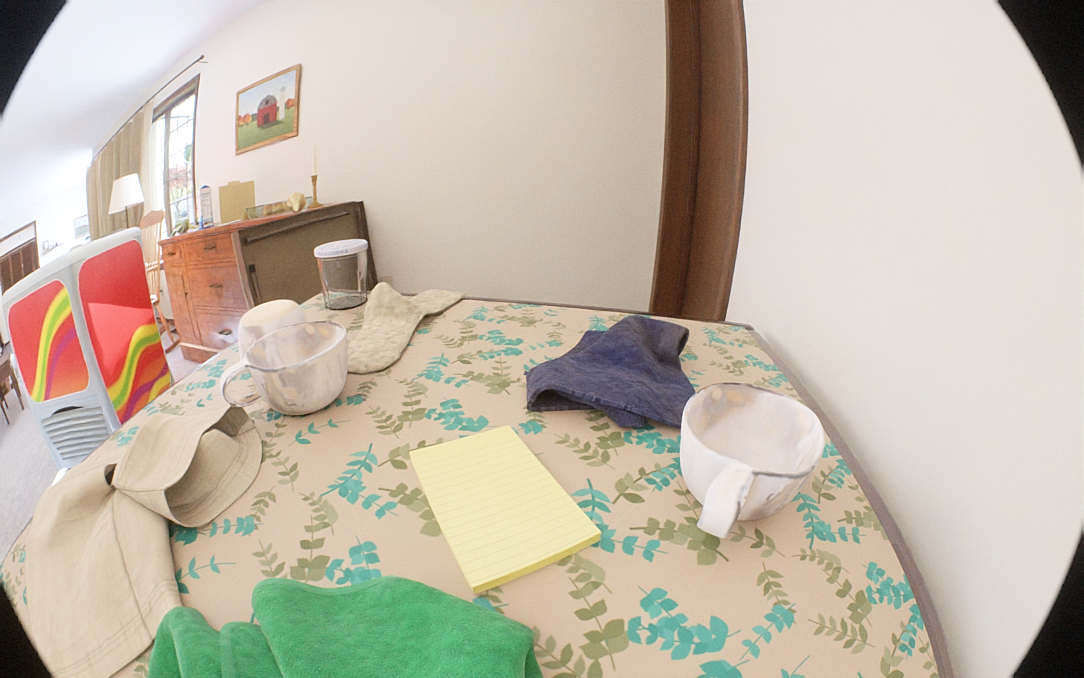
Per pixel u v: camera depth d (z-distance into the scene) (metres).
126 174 1.738
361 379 0.350
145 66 1.095
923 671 0.055
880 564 0.141
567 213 1.663
